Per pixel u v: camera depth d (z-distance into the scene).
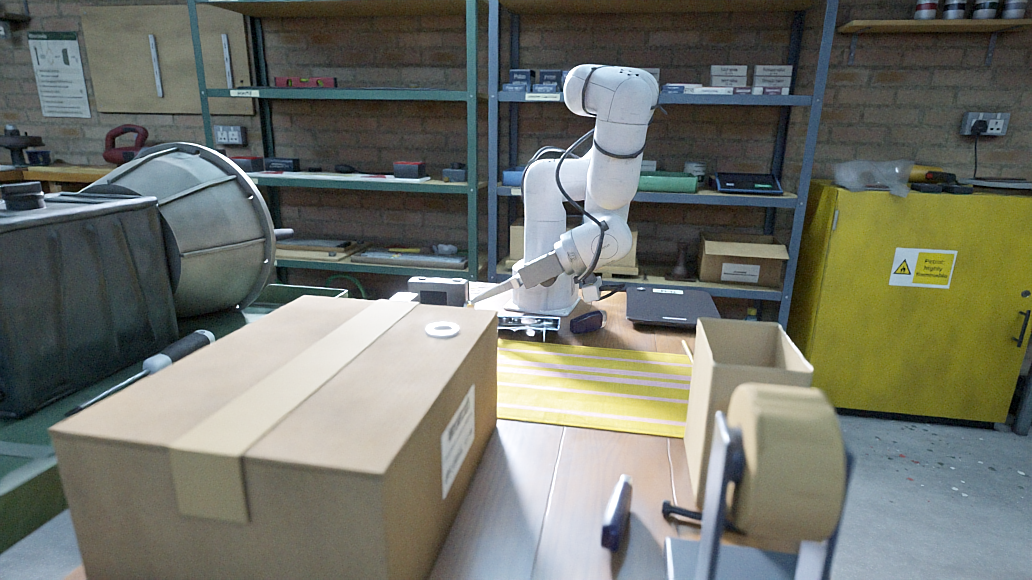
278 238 1.657
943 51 2.250
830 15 1.910
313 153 2.840
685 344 0.928
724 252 2.182
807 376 0.483
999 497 1.798
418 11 2.464
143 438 0.375
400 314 0.620
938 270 2.058
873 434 2.155
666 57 2.435
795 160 2.457
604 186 0.873
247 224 0.903
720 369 0.495
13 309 0.611
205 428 0.386
